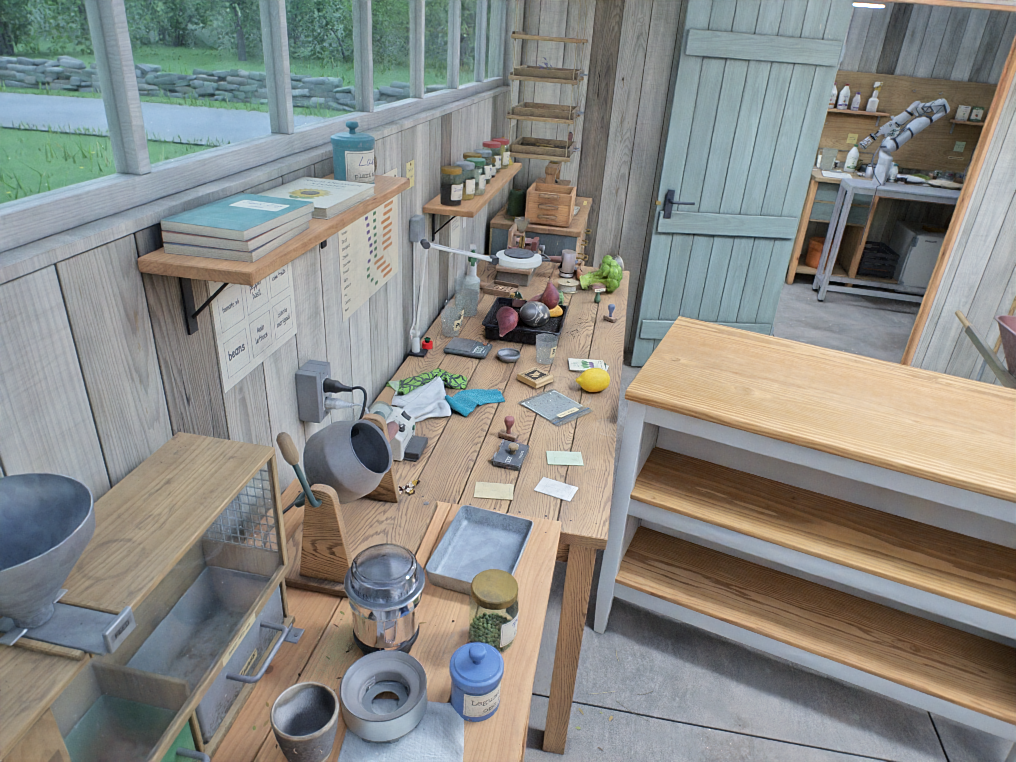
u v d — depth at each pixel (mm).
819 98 3383
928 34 5183
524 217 3315
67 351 818
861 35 5265
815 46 3252
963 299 3726
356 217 1217
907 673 1835
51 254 773
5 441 747
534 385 2035
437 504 1394
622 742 1885
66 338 814
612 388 2078
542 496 1577
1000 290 3670
